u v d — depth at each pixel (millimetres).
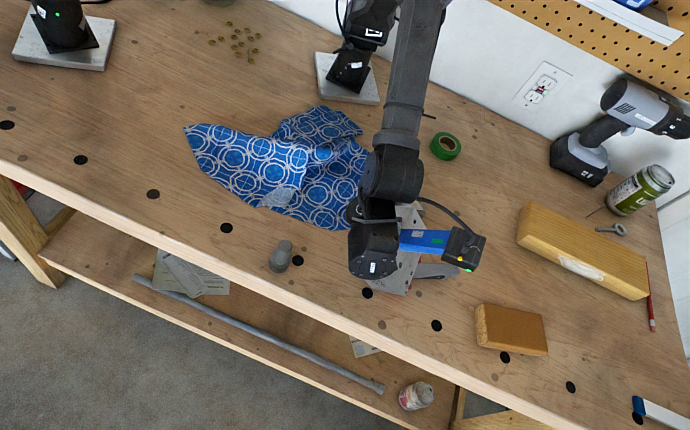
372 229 455
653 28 640
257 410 1302
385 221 456
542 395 623
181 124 694
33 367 1189
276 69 834
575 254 749
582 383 654
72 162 601
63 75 676
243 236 618
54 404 1159
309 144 682
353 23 732
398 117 458
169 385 1267
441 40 891
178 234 590
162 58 760
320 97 823
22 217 1007
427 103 920
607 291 776
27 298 1276
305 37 917
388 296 635
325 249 647
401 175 448
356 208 525
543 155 941
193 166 657
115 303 1345
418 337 614
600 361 686
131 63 732
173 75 746
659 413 654
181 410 1241
